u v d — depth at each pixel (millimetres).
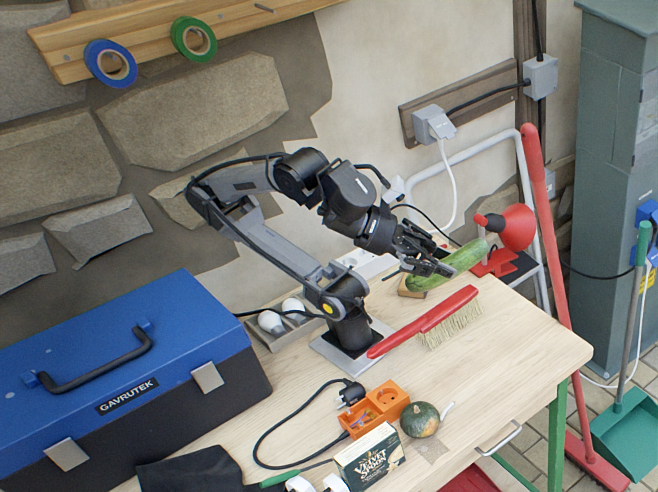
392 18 1383
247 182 1110
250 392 1227
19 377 1047
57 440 1016
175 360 1079
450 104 1590
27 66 1014
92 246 1210
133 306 1150
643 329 2414
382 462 1133
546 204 1120
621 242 1939
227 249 1415
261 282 1513
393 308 1428
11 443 972
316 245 1560
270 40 1250
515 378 1312
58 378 1047
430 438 1217
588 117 1756
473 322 1407
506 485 1882
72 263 1225
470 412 1257
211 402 1177
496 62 1642
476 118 1697
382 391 1239
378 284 1474
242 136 1301
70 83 1042
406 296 1451
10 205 1097
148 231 1269
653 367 2414
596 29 1582
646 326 2418
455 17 1486
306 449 1196
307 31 1285
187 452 1188
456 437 1220
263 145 1351
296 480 1098
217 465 1158
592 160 1834
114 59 1009
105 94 1117
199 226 1333
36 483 1033
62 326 1116
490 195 1903
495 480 1892
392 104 1495
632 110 1638
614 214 1892
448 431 1228
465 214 1874
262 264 1489
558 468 1678
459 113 1625
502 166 1871
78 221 1173
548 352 1358
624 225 1892
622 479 1976
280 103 1320
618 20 1509
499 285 1482
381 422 1212
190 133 1227
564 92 1887
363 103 1443
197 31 1068
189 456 1163
